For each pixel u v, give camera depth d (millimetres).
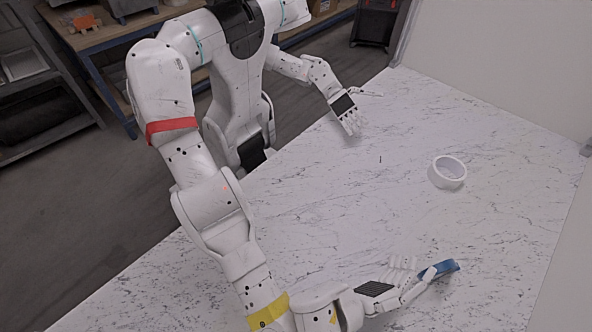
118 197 1686
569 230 736
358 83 2418
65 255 1465
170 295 657
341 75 2487
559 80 917
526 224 782
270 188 846
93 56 2103
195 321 625
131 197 1687
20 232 1541
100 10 1676
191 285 672
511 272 700
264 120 948
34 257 1457
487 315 639
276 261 710
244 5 653
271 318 499
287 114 2162
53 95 1783
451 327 624
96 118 1939
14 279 1388
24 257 1456
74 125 1891
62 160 1856
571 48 854
